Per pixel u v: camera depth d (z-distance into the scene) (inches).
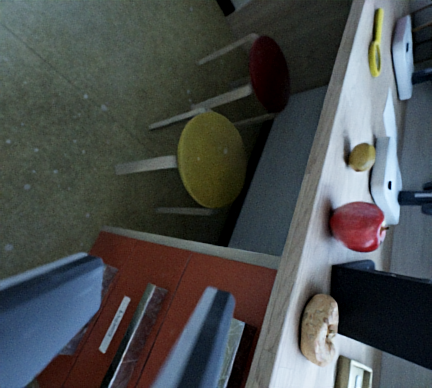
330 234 16.31
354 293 15.35
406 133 39.90
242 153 34.65
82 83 32.55
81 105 32.46
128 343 17.06
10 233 27.27
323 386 15.45
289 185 48.35
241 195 54.43
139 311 18.06
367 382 20.90
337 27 46.58
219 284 16.87
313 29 48.26
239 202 53.66
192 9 46.24
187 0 45.37
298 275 12.97
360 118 21.52
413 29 37.99
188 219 45.67
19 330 2.19
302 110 57.66
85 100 32.81
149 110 39.77
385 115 29.08
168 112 42.43
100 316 22.67
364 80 22.43
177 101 43.80
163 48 41.64
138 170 31.23
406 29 30.93
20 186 27.89
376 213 14.14
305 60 54.03
